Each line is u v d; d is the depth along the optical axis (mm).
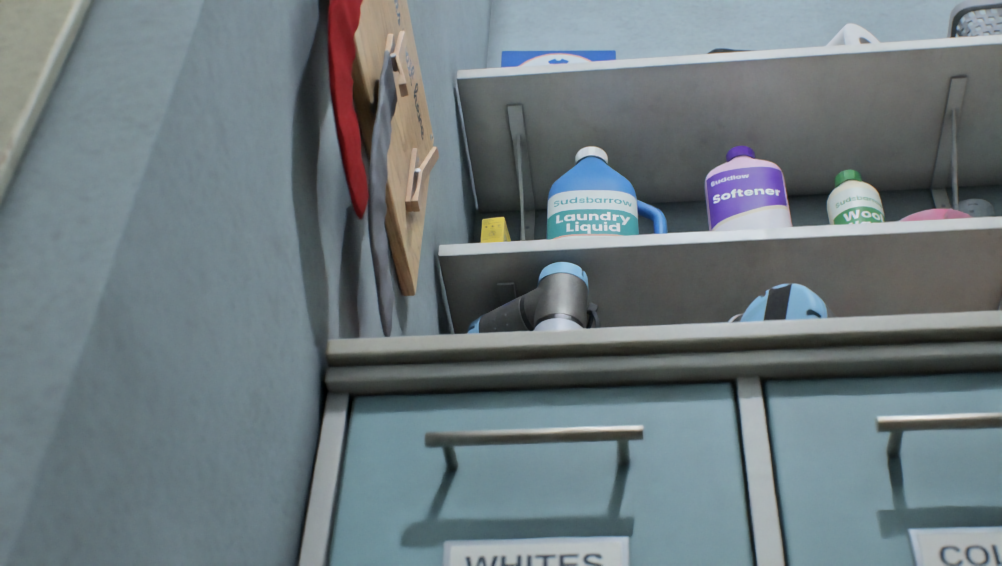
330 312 1033
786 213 1672
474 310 1643
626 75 1798
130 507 615
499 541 882
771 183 1704
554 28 2329
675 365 956
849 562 843
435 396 980
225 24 795
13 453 532
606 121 1861
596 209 1703
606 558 863
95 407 581
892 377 944
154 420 650
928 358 936
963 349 936
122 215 629
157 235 666
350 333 1101
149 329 649
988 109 1817
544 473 919
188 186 716
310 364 963
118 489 602
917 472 885
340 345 992
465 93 1833
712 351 962
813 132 1861
